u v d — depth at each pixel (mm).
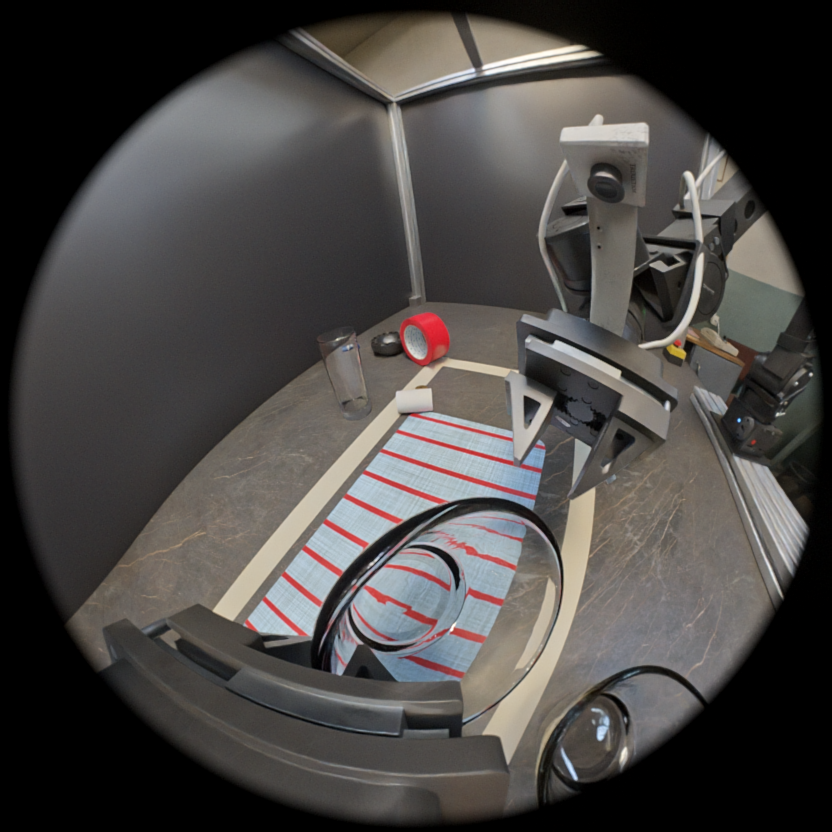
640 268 93
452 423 401
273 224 384
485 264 804
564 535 234
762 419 122
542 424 131
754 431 135
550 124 292
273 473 357
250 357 467
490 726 84
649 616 116
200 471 370
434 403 450
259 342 478
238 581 213
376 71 449
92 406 148
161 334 260
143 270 176
